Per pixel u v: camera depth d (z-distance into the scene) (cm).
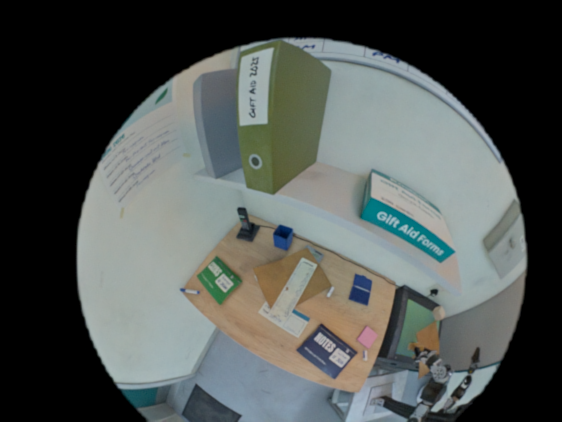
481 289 26.8
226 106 13.9
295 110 14.2
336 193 28.0
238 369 88.7
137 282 26.0
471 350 20.1
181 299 53.8
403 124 15.6
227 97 11.6
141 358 21.6
